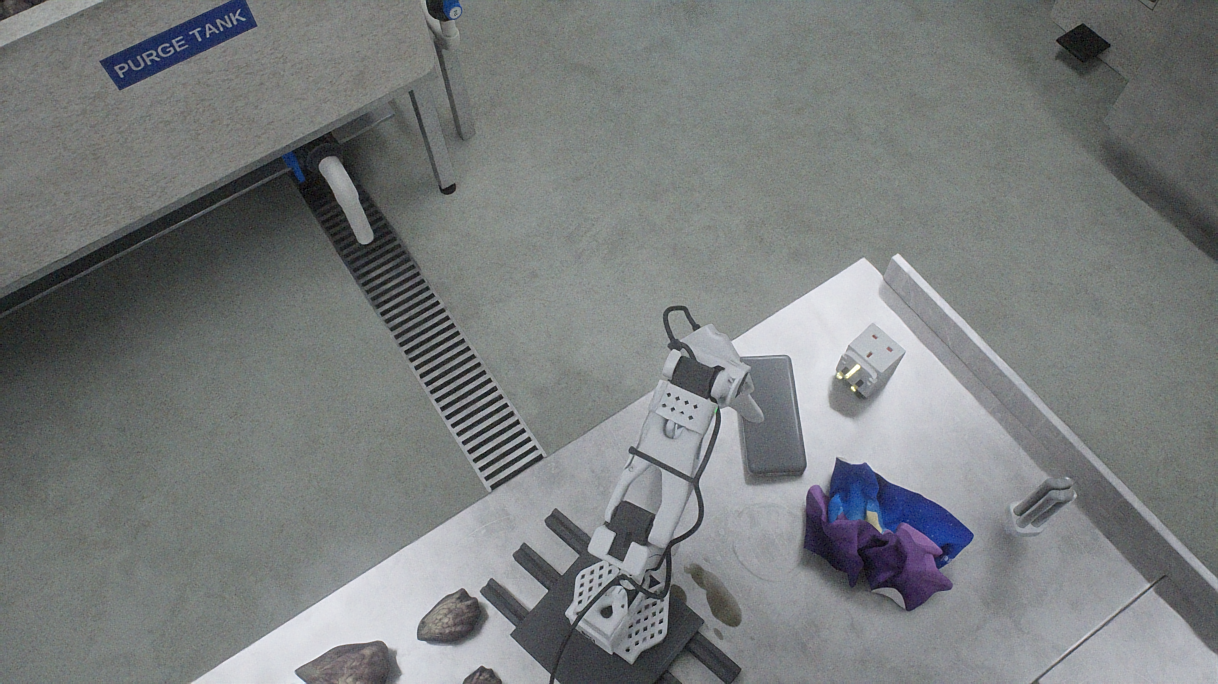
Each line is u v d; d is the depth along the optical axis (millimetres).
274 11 1673
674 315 2224
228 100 1760
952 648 996
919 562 985
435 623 1006
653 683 966
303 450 2100
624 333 2206
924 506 1049
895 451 1100
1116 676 977
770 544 1055
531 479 1101
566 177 2423
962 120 2460
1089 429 2053
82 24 1493
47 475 2095
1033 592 1020
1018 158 2397
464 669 1005
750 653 1001
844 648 1000
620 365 2168
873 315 1184
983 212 2325
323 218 2393
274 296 2290
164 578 1978
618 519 798
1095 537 1045
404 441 2101
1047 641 996
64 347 2246
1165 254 2250
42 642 1926
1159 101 2111
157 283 2320
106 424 2148
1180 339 2145
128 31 1546
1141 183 2347
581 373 2162
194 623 1932
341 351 2213
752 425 1100
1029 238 2285
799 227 2325
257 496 2054
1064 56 2548
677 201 2375
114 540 2020
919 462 1092
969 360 1134
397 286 2307
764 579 1037
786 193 2374
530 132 2496
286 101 1839
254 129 1845
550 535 1069
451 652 1013
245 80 1748
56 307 2299
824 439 1110
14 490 2082
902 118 2471
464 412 2129
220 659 1897
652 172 2420
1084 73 2518
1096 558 1034
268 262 2336
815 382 1144
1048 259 2256
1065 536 1046
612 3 2705
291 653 1019
